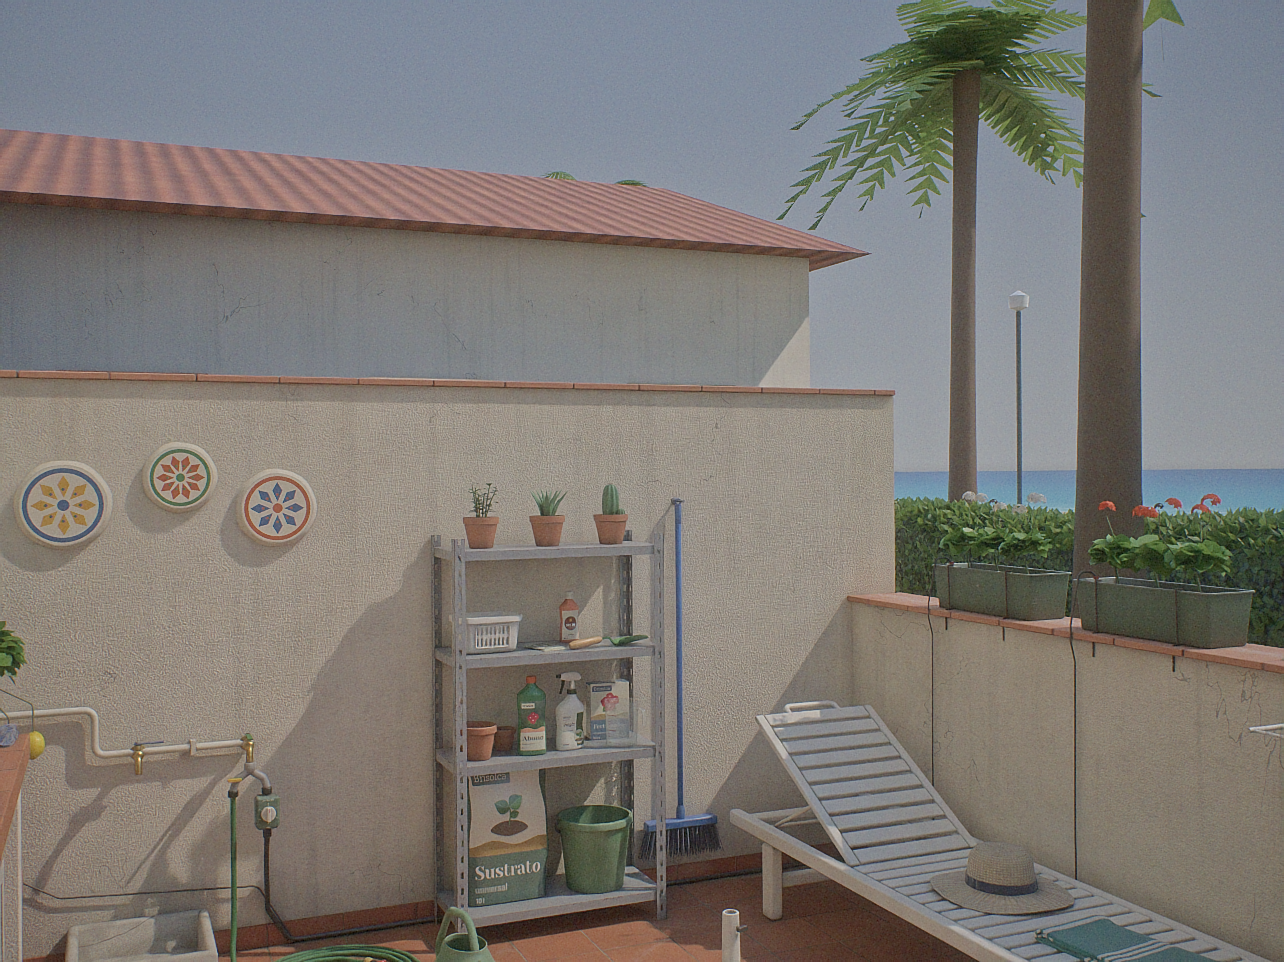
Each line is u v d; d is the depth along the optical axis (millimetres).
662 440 4547
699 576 4605
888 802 4104
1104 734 3634
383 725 4147
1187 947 3143
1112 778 3607
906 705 4536
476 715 4272
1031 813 3925
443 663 4227
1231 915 3227
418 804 4193
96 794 3803
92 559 3799
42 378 3739
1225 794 3242
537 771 4169
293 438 4033
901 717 4565
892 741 4396
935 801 4161
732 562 4659
